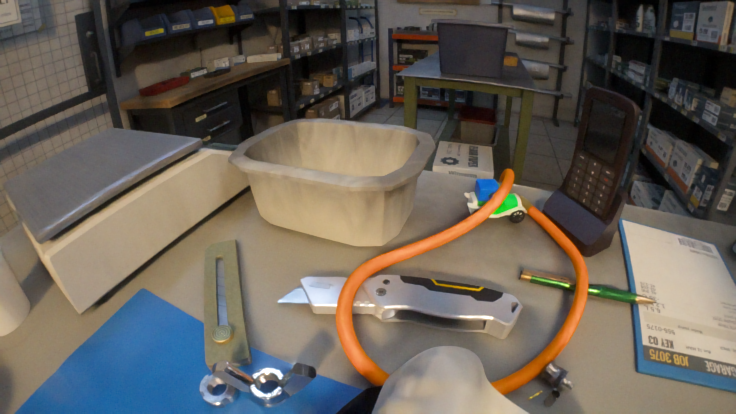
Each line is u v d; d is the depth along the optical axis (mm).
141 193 270
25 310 217
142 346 213
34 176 285
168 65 1743
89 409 155
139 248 275
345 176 278
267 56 2070
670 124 1892
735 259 240
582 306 216
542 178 2438
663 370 160
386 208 296
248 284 283
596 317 222
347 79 3131
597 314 225
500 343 218
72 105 1061
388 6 3917
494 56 1288
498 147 2365
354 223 304
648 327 196
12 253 302
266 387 194
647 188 1717
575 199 317
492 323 219
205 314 238
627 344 193
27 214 206
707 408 126
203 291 273
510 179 335
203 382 185
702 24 962
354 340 208
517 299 253
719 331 170
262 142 368
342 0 2719
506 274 280
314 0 2401
